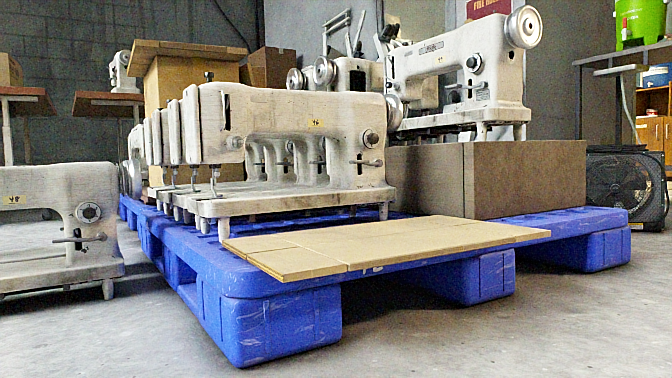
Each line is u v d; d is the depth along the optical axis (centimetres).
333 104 103.6
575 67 241.1
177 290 104.6
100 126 461.3
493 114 109.3
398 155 126.7
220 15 519.1
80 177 101.0
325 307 71.3
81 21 449.2
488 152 105.6
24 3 425.0
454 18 269.3
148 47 156.4
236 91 91.0
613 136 273.8
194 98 87.6
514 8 233.5
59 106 442.5
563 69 246.0
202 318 78.9
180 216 125.5
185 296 96.8
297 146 130.9
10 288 92.9
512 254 93.8
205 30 511.1
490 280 90.6
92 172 102.3
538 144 115.2
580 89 240.4
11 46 421.3
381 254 67.0
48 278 96.2
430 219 102.4
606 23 265.3
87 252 102.8
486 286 90.1
